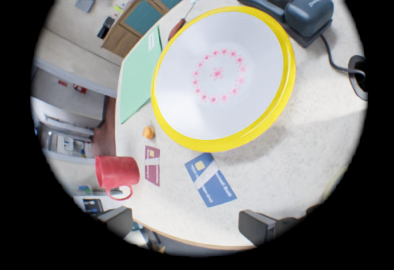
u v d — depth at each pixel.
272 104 0.095
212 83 0.187
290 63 0.093
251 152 0.129
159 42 0.328
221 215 0.108
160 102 0.184
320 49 0.108
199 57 0.220
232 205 0.110
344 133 0.063
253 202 0.098
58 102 1.486
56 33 0.978
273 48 0.117
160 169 0.194
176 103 0.189
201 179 0.148
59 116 1.688
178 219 0.134
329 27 0.099
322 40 0.107
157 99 0.187
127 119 0.316
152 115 0.253
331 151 0.068
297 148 0.098
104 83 1.822
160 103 0.183
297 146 0.099
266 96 0.108
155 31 0.380
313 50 0.115
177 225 0.128
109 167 0.172
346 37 0.077
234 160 0.136
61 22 0.916
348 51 0.075
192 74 0.216
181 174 0.168
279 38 0.107
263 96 0.114
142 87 0.298
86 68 1.552
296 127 0.108
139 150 0.245
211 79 0.190
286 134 0.112
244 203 0.103
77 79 1.317
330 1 0.062
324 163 0.069
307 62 0.118
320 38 0.109
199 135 0.131
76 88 2.017
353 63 0.067
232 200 0.113
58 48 1.038
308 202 0.057
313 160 0.080
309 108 0.104
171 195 0.162
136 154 0.248
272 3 0.135
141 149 0.242
